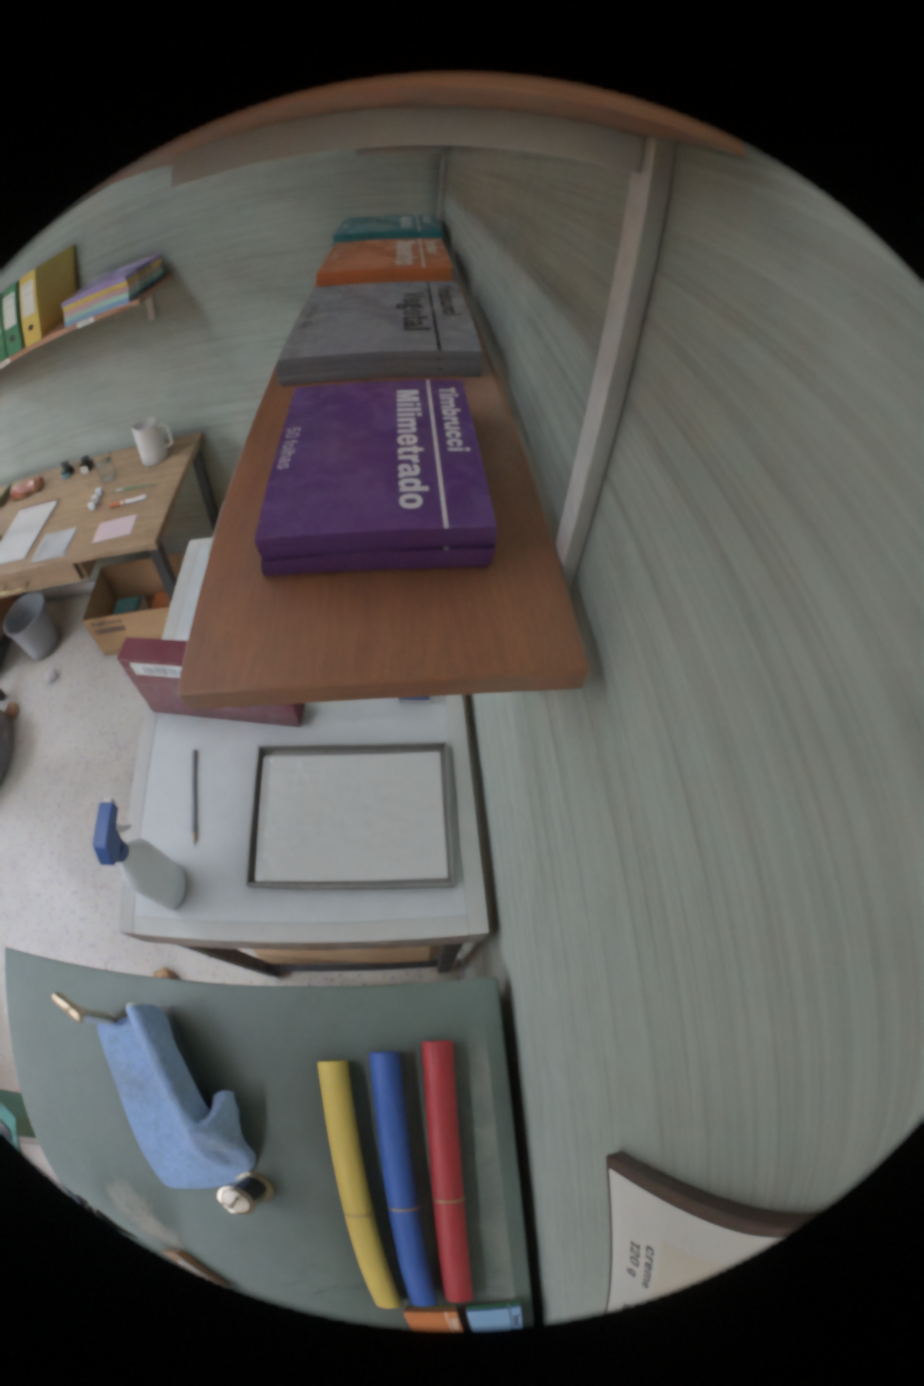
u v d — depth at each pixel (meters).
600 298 0.265
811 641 0.147
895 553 0.105
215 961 1.506
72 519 1.445
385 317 0.549
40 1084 0.510
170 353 1.406
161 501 1.478
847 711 0.132
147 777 0.877
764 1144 0.133
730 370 0.164
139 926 0.740
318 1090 0.610
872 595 0.117
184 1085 0.520
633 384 0.249
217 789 0.878
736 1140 0.154
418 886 0.803
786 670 0.162
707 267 0.153
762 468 0.160
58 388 1.356
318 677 0.313
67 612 2.197
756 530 0.170
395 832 0.858
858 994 0.112
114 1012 0.624
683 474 0.217
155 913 0.756
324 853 0.832
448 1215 0.484
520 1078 0.658
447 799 0.879
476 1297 0.396
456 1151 0.548
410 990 0.699
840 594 0.131
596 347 0.288
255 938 0.755
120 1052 0.588
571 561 0.370
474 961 1.213
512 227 0.423
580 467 0.316
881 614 0.114
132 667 0.819
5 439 1.431
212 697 0.310
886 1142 0.062
